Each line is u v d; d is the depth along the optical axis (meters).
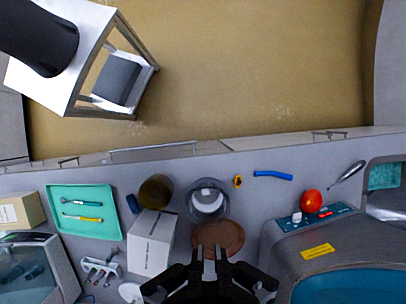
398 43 1.033
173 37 1.303
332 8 1.199
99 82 1.115
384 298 0.218
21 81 0.543
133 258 0.362
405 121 1.020
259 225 0.500
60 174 0.505
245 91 1.335
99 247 0.531
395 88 1.050
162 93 1.358
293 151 0.473
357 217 0.356
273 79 1.315
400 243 0.272
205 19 1.273
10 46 0.367
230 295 0.117
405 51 1.007
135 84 1.209
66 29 0.474
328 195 0.484
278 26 1.250
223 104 1.353
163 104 1.367
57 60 0.479
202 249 0.210
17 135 1.244
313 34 1.237
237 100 1.346
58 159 1.180
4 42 0.356
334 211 0.414
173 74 1.339
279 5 1.219
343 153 0.466
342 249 0.272
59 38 0.442
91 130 1.408
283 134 1.147
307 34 1.242
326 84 1.291
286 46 1.272
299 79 1.302
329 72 1.275
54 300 0.445
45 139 1.436
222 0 1.240
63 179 0.507
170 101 1.363
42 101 0.550
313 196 0.421
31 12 0.368
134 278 0.542
